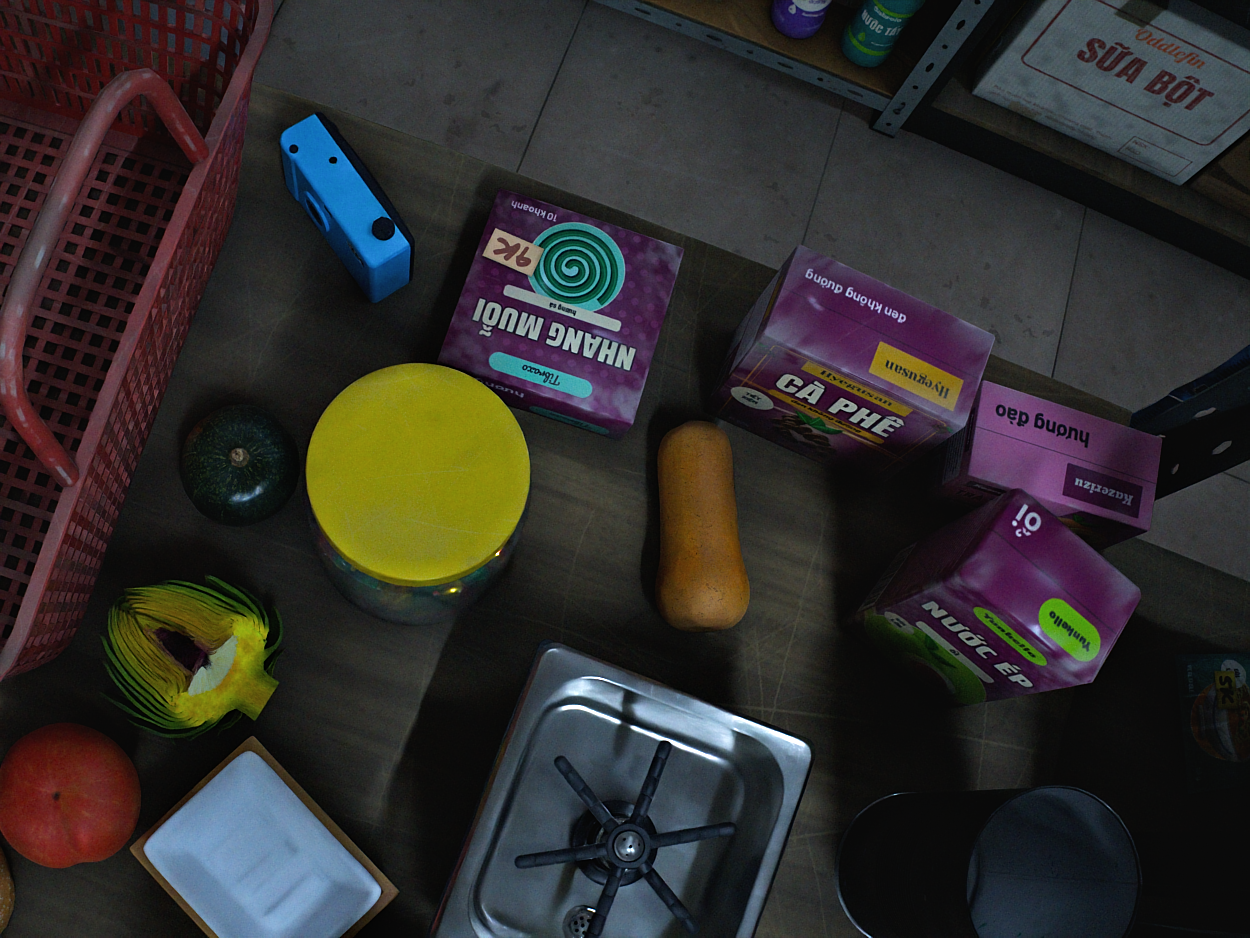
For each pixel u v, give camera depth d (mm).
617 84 2042
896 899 706
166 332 736
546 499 836
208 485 756
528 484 681
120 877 733
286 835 735
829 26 2021
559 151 1994
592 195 1984
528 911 719
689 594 780
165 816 713
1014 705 853
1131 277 2118
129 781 698
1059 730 854
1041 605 663
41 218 494
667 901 684
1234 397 827
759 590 844
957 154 2118
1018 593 662
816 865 805
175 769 755
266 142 866
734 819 748
